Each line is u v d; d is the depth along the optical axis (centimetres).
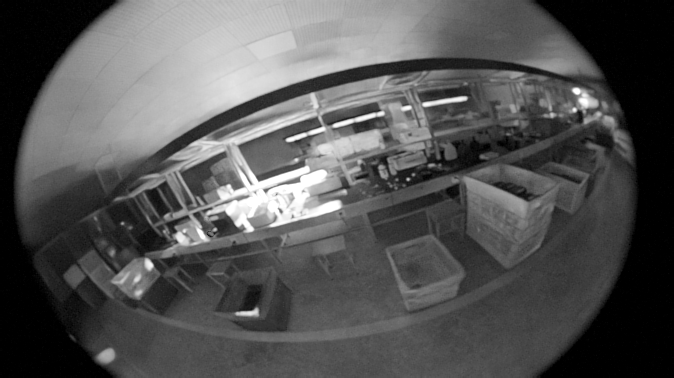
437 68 112.0
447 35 174.0
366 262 180.5
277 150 1291.8
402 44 229.3
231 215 183.4
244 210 241.2
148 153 375.7
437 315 90.8
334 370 67.5
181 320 131.2
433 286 91.8
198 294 184.5
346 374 62.1
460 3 60.5
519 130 218.1
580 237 54.8
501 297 75.1
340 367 69.7
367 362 69.8
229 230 199.5
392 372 55.2
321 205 191.2
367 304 126.5
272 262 230.0
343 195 199.1
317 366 73.3
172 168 198.8
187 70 141.0
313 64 275.4
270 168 1344.3
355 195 188.3
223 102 318.6
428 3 80.4
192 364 64.0
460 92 928.7
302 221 177.3
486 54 250.1
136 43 44.9
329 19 126.8
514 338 35.0
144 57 70.8
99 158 182.9
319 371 68.1
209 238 195.4
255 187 234.7
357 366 67.9
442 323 82.0
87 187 233.2
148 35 45.6
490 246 120.2
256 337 109.4
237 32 109.2
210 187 474.3
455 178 158.4
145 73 95.8
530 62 217.4
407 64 112.7
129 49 45.5
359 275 164.9
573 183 76.8
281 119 182.2
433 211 153.7
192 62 129.5
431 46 237.7
